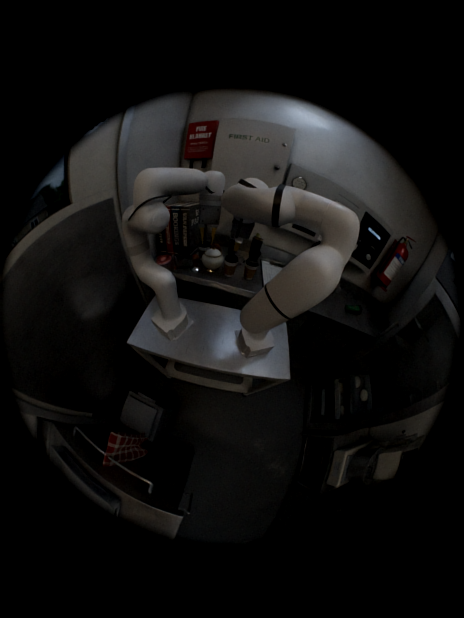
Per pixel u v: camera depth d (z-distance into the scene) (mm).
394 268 420
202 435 848
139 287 675
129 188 301
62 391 197
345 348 804
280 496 428
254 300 268
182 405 984
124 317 605
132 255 327
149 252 374
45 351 149
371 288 746
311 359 1047
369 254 519
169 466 364
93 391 387
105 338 482
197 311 641
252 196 182
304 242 728
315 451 699
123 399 641
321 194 411
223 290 685
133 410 559
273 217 193
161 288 365
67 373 245
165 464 368
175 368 911
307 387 1216
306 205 162
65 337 250
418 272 337
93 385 393
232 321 636
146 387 964
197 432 858
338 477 242
